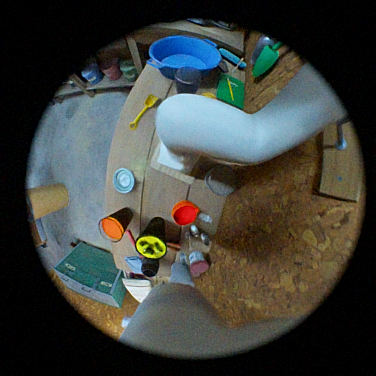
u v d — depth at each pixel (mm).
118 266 400
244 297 185
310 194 123
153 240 247
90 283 507
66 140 679
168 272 469
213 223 456
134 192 359
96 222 1025
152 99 291
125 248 391
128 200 359
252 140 99
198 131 91
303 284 76
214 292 327
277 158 215
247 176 335
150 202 380
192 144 105
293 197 161
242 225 312
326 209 87
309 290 60
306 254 99
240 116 90
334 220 69
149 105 300
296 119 55
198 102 79
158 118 88
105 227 235
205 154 124
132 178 334
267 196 237
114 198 344
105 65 345
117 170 308
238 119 89
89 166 883
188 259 473
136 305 757
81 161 833
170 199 394
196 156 292
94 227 1026
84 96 599
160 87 290
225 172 330
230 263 310
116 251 383
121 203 354
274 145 90
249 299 166
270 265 166
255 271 199
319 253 77
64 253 886
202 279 477
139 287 704
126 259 384
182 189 396
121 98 799
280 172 204
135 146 327
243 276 229
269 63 140
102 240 1085
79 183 874
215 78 321
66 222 868
